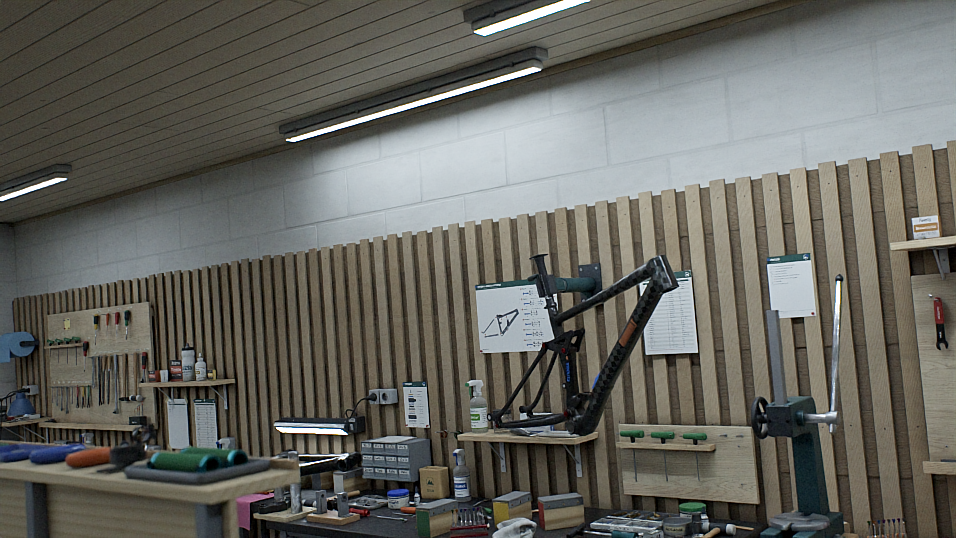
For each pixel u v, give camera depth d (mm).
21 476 1464
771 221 2967
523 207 3690
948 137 2679
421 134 4055
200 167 5118
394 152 4165
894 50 2773
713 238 3118
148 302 5363
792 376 2925
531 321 3597
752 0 2970
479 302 3769
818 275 2888
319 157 4504
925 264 2669
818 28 2922
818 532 2327
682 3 2946
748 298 3019
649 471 3219
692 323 3137
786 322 2937
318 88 3638
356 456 4133
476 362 3782
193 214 5219
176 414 5240
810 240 2886
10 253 6696
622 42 3329
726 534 2859
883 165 2743
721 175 3138
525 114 3681
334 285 4380
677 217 3193
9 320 6643
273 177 4740
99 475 1330
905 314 2705
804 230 2898
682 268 3185
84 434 5705
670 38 3243
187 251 5260
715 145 3154
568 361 3085
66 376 6024
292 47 3089
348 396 4293
